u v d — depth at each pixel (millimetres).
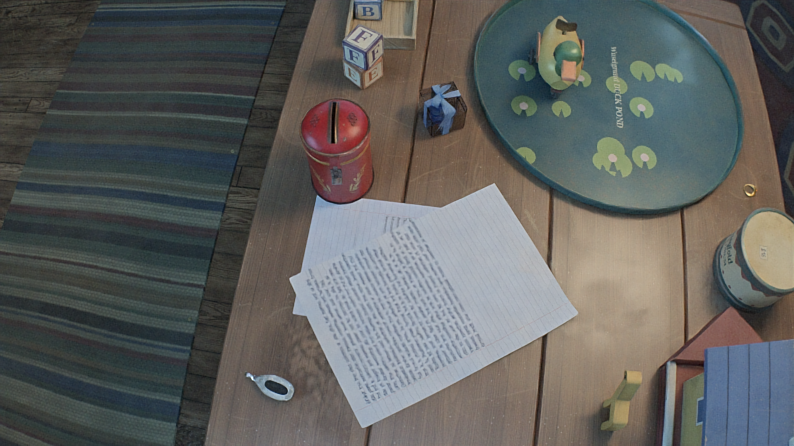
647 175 829
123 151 1745
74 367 1471
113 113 1805
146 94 1831
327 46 931
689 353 678
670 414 659
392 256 786
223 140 1751
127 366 1477
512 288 767
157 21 1966
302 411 708
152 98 1824
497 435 694
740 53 939
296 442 692
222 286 1573
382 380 722
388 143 856
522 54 917
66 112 1815
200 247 1614
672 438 647
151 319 1530
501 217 807
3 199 1691
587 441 687
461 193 824
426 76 904
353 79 890
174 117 1790
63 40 1962
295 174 838
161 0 2011
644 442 683
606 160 839
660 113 874
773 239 698
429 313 755
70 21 2003
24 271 1585
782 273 678
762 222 708
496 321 750
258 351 738
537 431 696
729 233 796
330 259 785
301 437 695
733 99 889
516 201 818
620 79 900
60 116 1810
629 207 791
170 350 1497
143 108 1809
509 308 756
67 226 1644
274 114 1791
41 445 1377
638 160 839
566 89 890
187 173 1708
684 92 892
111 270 1587
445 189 826
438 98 811
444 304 759
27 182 1709
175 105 1809
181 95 1824
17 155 1758
